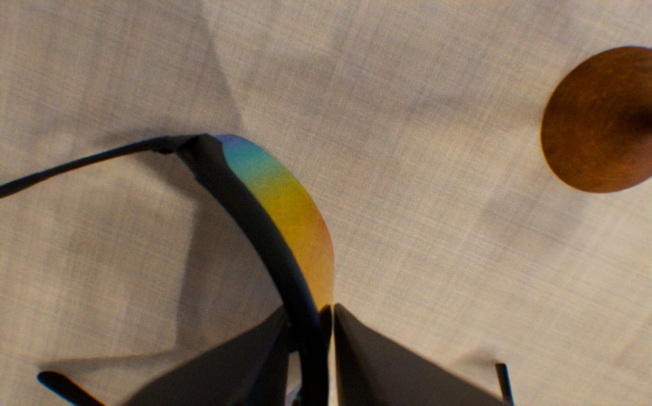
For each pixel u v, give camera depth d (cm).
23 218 15.3
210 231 15.2
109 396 17.6
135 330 16.6
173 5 13.0
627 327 15.6
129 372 17.2
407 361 6.9
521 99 13.3
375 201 14.6
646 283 15.0
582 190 14.0
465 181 14.2
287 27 13.0
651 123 11.5
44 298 16.3
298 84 13.5
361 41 13.0
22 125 14.3
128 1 13.0
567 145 13.1
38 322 16.7
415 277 15.4
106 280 16.0
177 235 15.3
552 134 13.3
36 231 15.5
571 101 12.8
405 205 14.6
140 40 13.3
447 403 5.3
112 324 16.6
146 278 15.9
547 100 13.3
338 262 15.3
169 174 14.6
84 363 17.2
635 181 13.5
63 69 13.7
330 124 13.8
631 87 12.0
